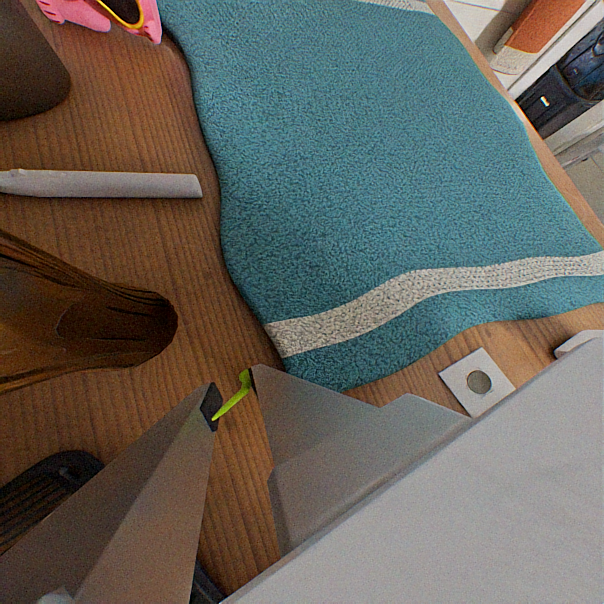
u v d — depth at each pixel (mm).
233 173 147
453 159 201
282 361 126
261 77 178
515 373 159
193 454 54
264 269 134
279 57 190
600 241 221
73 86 147
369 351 133
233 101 163
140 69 162
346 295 143
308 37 204
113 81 155
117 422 105
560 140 1267
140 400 109
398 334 140
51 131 136
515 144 225
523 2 577
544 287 179
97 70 155
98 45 160
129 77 158
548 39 576
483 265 174
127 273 123
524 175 215
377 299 146
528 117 1829
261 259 135
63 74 139
